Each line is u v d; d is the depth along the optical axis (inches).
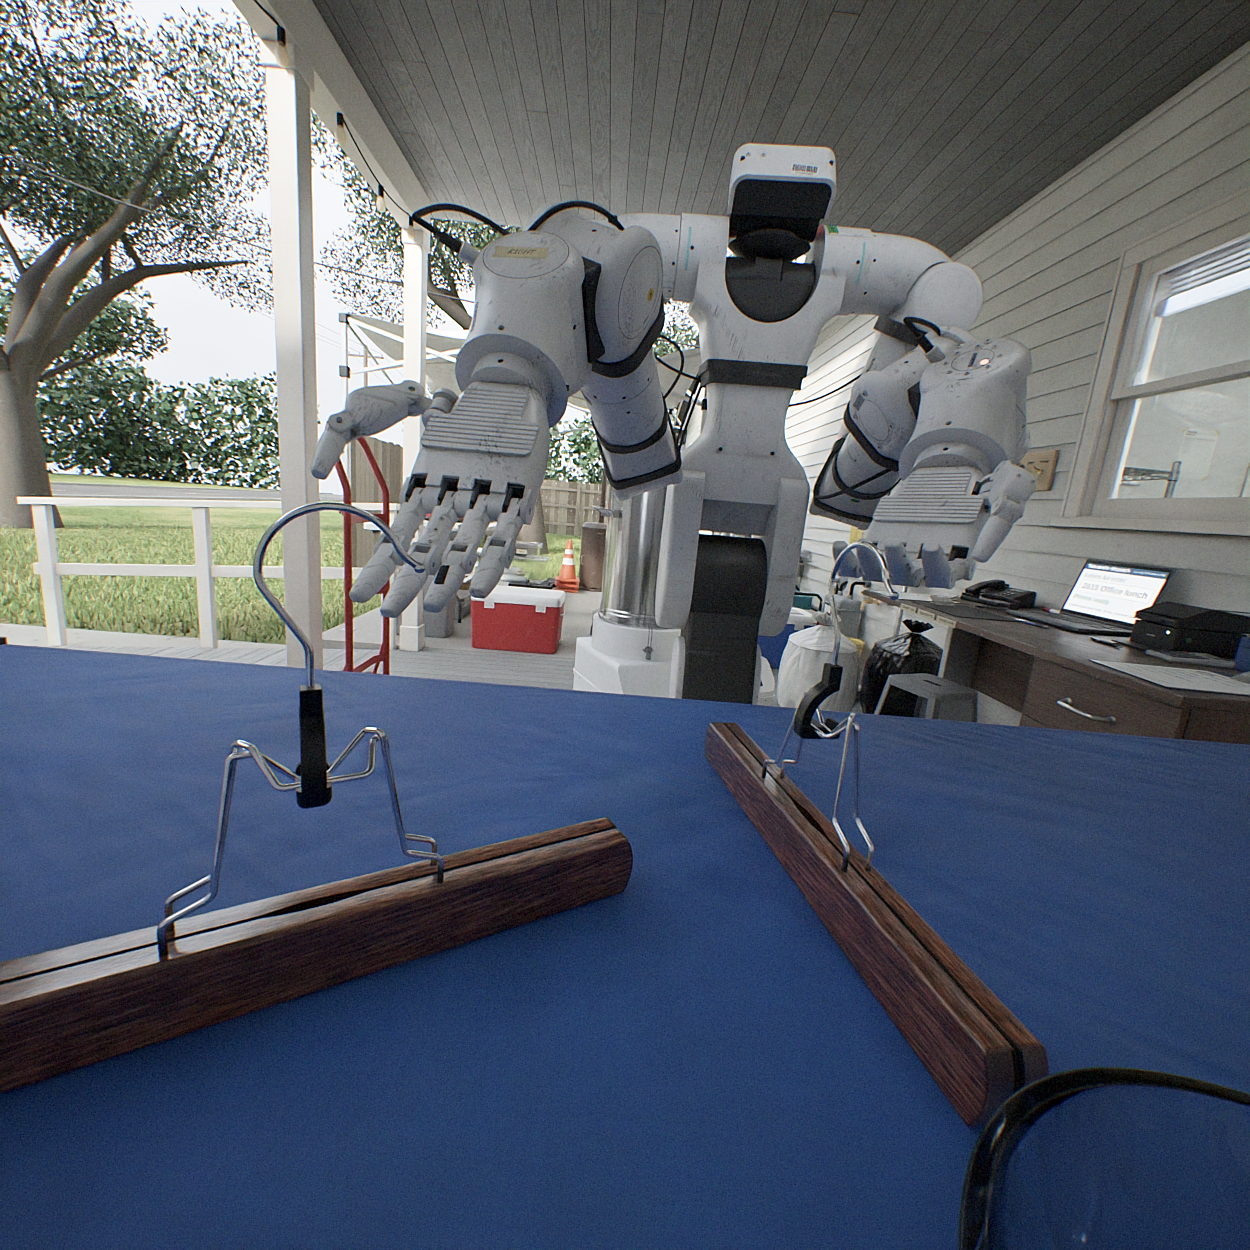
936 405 17.57
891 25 71.57
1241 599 65.74
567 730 20.15
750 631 33.37
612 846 11.49
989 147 92.49
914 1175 7.18
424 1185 6.65
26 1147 6.69
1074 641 65.65
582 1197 6.66
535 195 118.99
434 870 10.20
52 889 10.71
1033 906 12.65
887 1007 9.46
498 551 12.03
